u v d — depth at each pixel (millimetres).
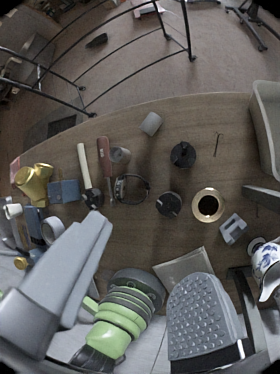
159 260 342
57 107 1571
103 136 328
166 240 330
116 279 341
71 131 393
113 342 166
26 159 507
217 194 233
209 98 255
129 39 1109
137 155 330
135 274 340
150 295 306
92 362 109
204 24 764
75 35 1371
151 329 308
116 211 367
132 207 350
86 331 292
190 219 305
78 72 1401
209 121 264
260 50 605
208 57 886
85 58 1344
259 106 163
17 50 1247
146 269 359
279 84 130
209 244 295
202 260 296
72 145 396
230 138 254
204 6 632
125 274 343
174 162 277
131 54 1139
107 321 214
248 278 260
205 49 871
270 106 198
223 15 602
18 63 1318
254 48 641
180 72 1018
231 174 263
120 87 1238
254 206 249
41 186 396
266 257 165
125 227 364
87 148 377
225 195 273
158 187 322
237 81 845
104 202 377
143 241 351
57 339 229
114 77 1244
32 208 462
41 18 764
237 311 271
